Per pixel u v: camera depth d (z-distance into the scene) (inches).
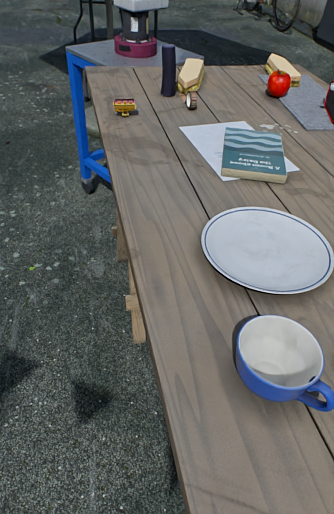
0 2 200.32
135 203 26.12
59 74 129.49
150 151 31.86
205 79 46.35
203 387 16.30
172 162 30.72
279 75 41.30
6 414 43.97
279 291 19.81
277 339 16.98
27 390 46.19
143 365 49.64
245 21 210.71
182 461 14.09
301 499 13.49
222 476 13.82
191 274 21.33
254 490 13.58
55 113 106.20
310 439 15.02
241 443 14.71
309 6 212.20
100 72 45.61
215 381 16.55
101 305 56.60
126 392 46.76
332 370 17.39
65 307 55.89
